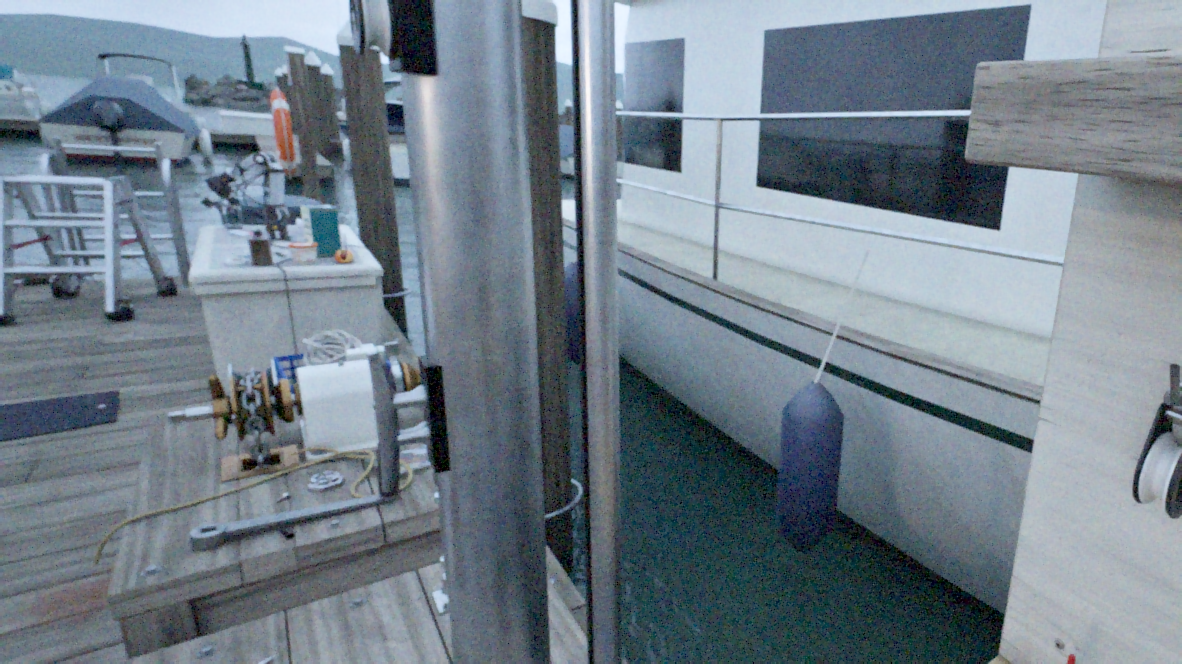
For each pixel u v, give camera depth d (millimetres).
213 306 2665
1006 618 568
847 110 2807
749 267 3198
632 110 4193
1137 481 405
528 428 714
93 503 2046
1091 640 508
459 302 635
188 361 3166
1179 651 457
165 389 2855
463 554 702
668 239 3813
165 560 979
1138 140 279
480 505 694
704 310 2788
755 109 3269
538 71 2072
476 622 726
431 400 648
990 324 2380
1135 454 464
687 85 3694
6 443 2326
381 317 3080
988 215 2355
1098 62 288
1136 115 278
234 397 1207
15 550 1815
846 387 2187
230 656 906
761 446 3231
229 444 1315
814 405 1957
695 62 3609
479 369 659
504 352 672
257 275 2718
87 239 4221
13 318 3411
